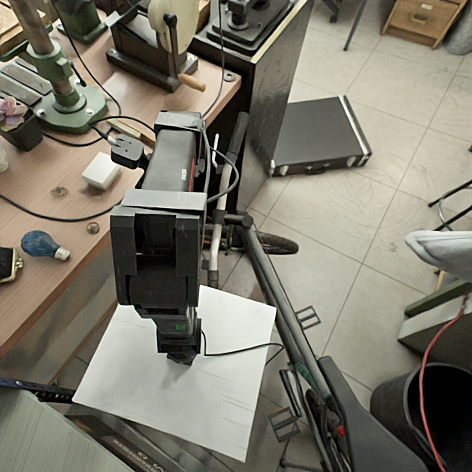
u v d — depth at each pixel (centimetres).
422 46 278.3
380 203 210.0
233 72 111.8
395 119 242.9
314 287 183.2
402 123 241.2
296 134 219.0
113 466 61.0
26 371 125.2
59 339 133.8
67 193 87.0
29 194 86.4
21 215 83.6
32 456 61.6
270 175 214.0
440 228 183.1
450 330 142.3
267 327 72.2
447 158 227.2
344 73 264.2
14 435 63.0
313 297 180.6
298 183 215.7
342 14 296.6
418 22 267.4
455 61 270.2
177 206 32.5
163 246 35.5
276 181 216.1
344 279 186.0
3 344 70.1
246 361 69.0
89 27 113.4
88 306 140.8
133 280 34.6
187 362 66.8
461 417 145.0
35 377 132.9
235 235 116.0
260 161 172.9
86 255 79.4
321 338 170.8
